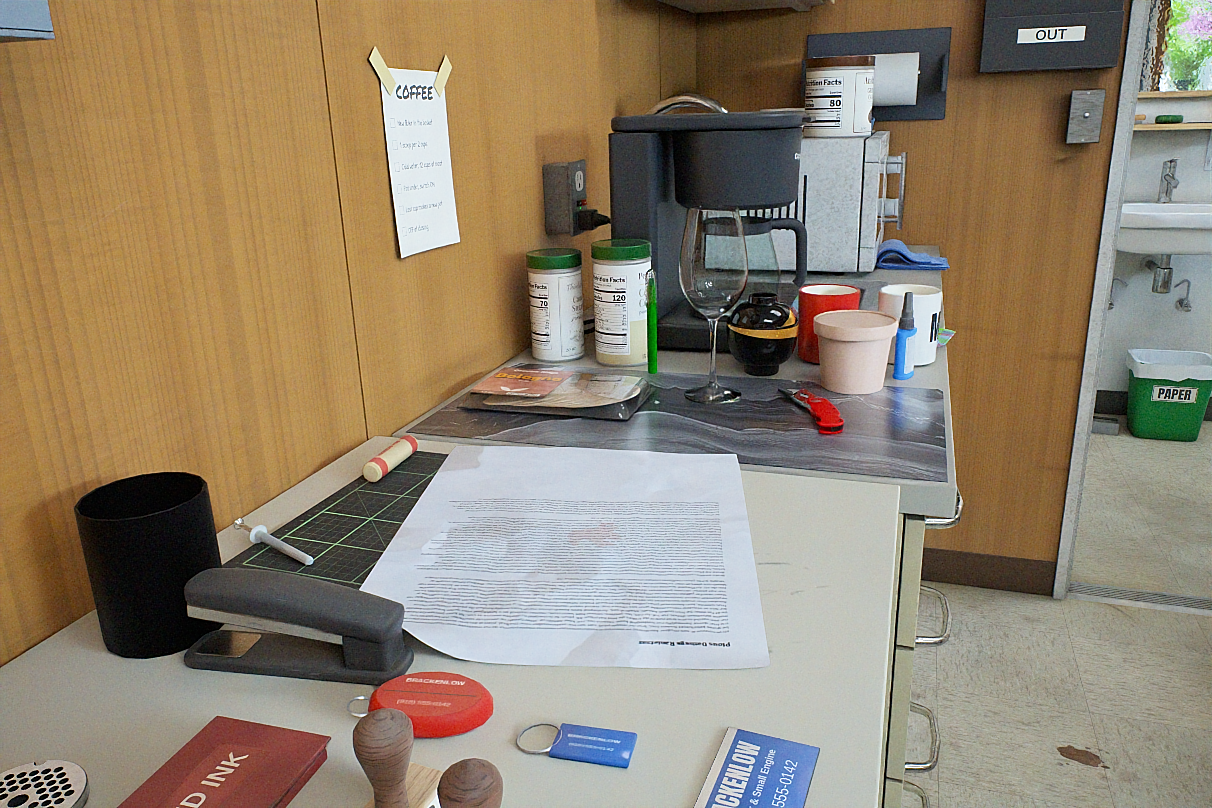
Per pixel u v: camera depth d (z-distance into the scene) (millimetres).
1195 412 3338
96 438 657
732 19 2210
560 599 652
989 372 2265
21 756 510
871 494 810
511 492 830
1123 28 1965
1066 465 2273
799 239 1342
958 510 1032
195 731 526
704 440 976
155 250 696
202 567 605
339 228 916
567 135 1483
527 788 474
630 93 1781
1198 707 1938
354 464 917
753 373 1200
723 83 2261
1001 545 2385
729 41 2227
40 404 613
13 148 582
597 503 807
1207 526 2733
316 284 887
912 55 2008
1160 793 1706
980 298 2220
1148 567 2510
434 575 687
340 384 936
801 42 2176
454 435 1015
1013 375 2249
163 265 705
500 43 1229
